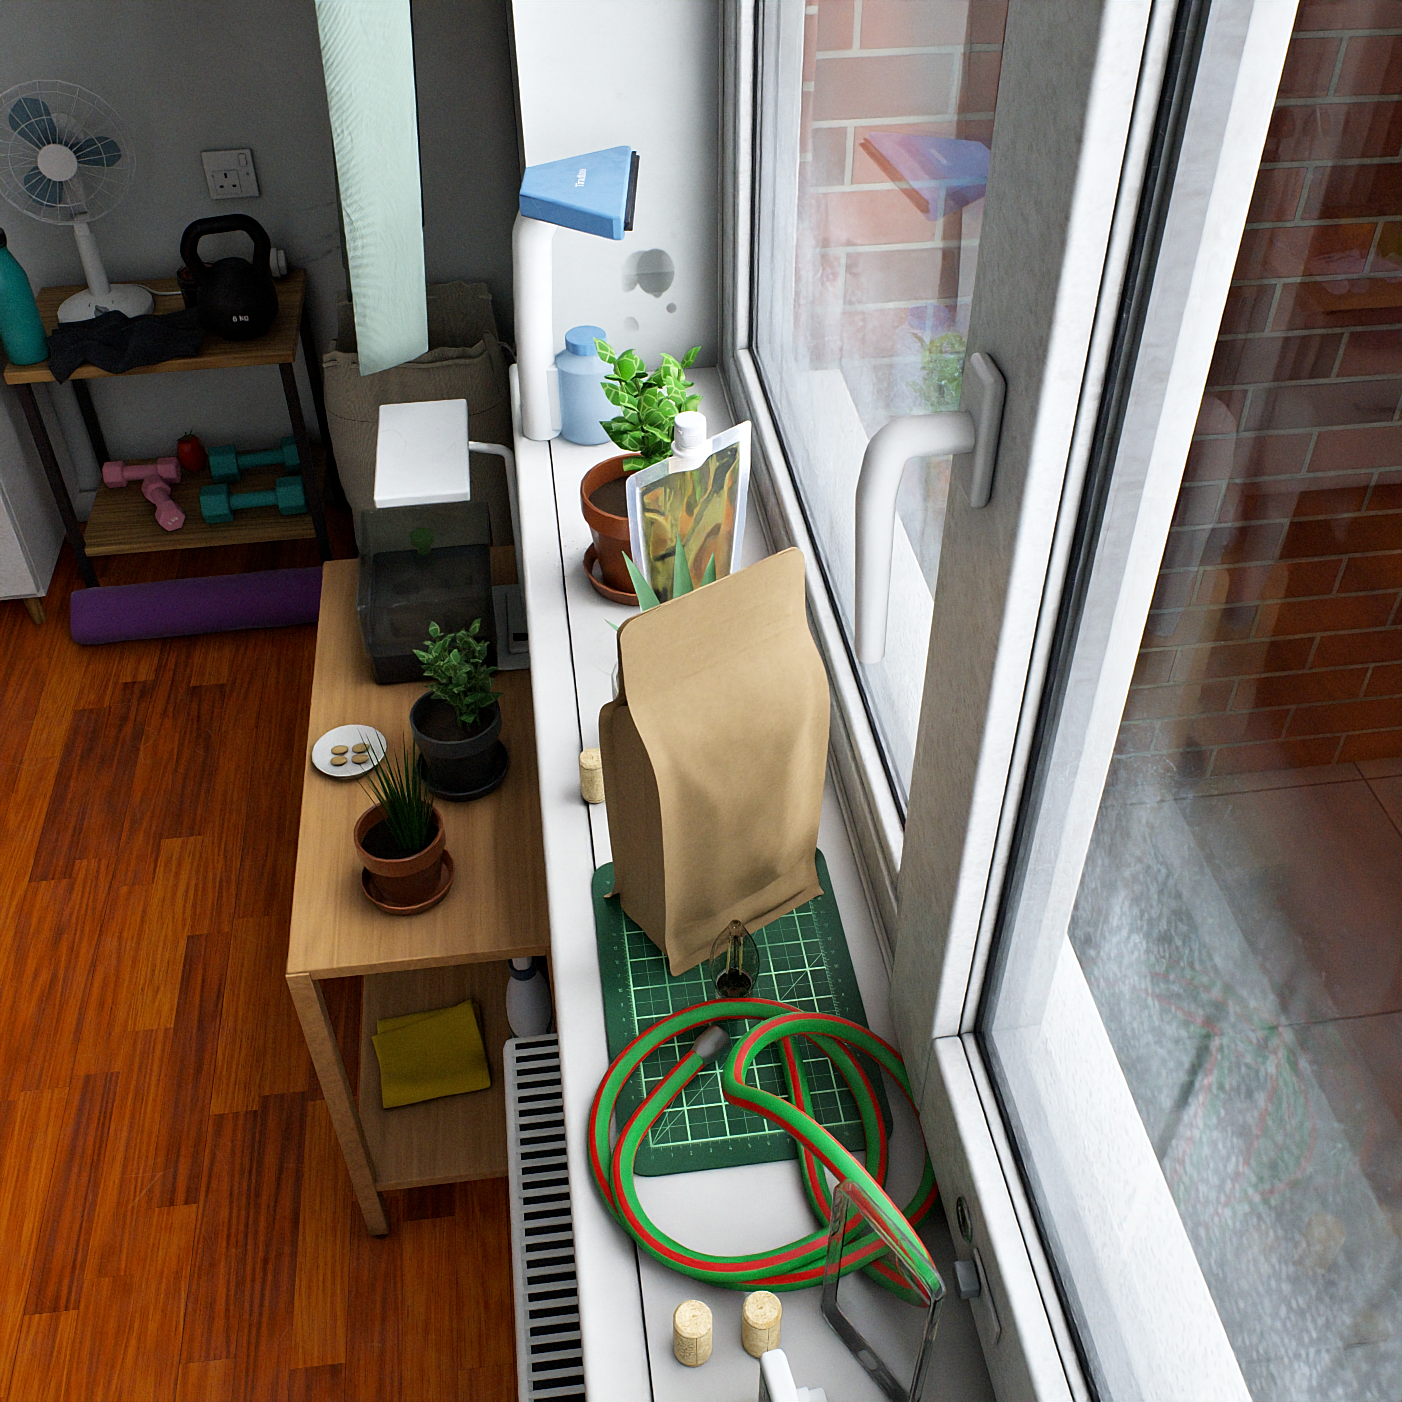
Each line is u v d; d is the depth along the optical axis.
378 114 1.467
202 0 2.388
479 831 1.616
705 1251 0.901
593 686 1.288
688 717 0.932
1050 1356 0.735
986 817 0.751
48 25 2.380
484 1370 1.723
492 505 2.746
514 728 1.738
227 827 2.372
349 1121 1.661
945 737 0.781
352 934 1.511
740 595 0.928
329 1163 1.925
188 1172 1.915
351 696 1.781
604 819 1.170
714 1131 0.960
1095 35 0.494
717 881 1.018
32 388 2.703
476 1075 1.855
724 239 1.578
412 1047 1.897
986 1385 0.839
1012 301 0.607
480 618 1.593
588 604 1.373
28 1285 1.799
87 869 2.306
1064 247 0.545
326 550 2.758
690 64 1.465
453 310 2.732
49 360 2.423
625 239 1.581
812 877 1.101
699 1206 0.923
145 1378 1.715
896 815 1.083
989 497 0.661
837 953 1.067
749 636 0.950
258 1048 2.058
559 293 1.613
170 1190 1.896
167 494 2.763
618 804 1.028
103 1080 2.019
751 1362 0.850
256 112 2.520
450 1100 1.847
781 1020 0.956
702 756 0.940
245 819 2.385
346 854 1.592
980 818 0.751
